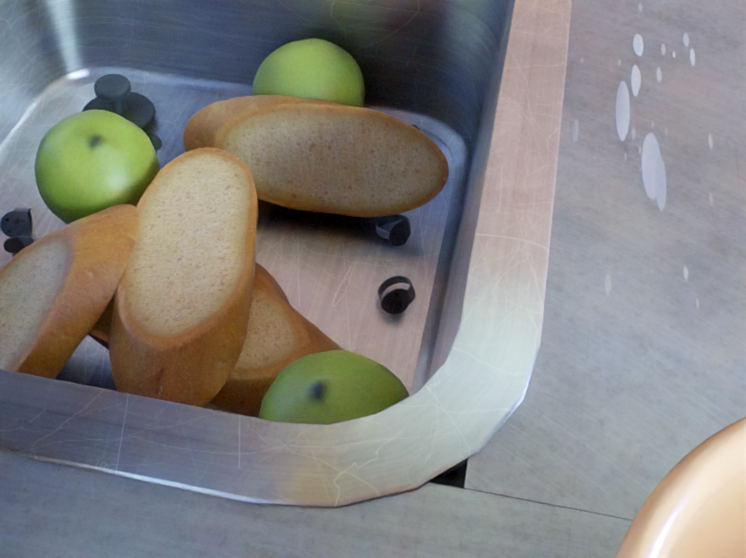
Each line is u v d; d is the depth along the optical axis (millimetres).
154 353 385
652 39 411
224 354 397
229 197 449
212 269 416
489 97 478
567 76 389
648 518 139
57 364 402
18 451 255
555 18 416
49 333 394
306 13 561
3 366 395
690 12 428
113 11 586
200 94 604
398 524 246
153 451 256
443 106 579
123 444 257
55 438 258
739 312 302
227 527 244
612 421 271
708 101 381
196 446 258
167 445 258
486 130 420
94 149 460
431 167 500
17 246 495
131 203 473
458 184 550
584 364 285
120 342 394
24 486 250
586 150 356
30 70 581
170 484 250
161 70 610
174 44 594
